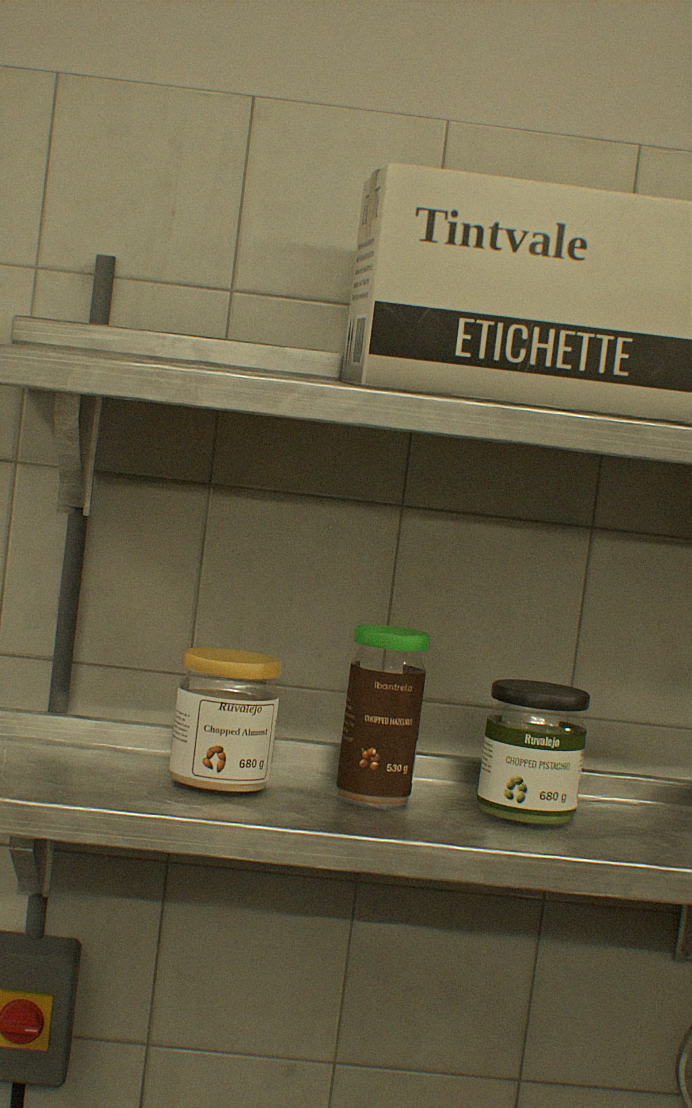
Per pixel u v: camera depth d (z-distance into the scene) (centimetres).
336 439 221.3
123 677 222.5
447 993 227.3
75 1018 225.7
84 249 218.3
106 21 217.4
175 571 221.8
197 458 220.8
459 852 193.2
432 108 219.7
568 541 223.4
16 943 219.5
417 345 190.9
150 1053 226.4
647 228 191.5
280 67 218.6
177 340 215.5
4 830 191.1
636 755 225.8
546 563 223.5
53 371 187.5
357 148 218.6
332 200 219.0
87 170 217.5
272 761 219.9
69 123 217.0
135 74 218.0
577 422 190.1
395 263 190.0
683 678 225.3
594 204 191.0
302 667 223.3
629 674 225.0
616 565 223.8
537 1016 228.0
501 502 222.7
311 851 192.6
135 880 224.6
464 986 227.3
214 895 225.1
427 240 190.1
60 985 216.9
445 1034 227.7
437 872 193.3
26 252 218.0
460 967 227.1
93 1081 226.4
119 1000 225.7
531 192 190.4
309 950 226.2
